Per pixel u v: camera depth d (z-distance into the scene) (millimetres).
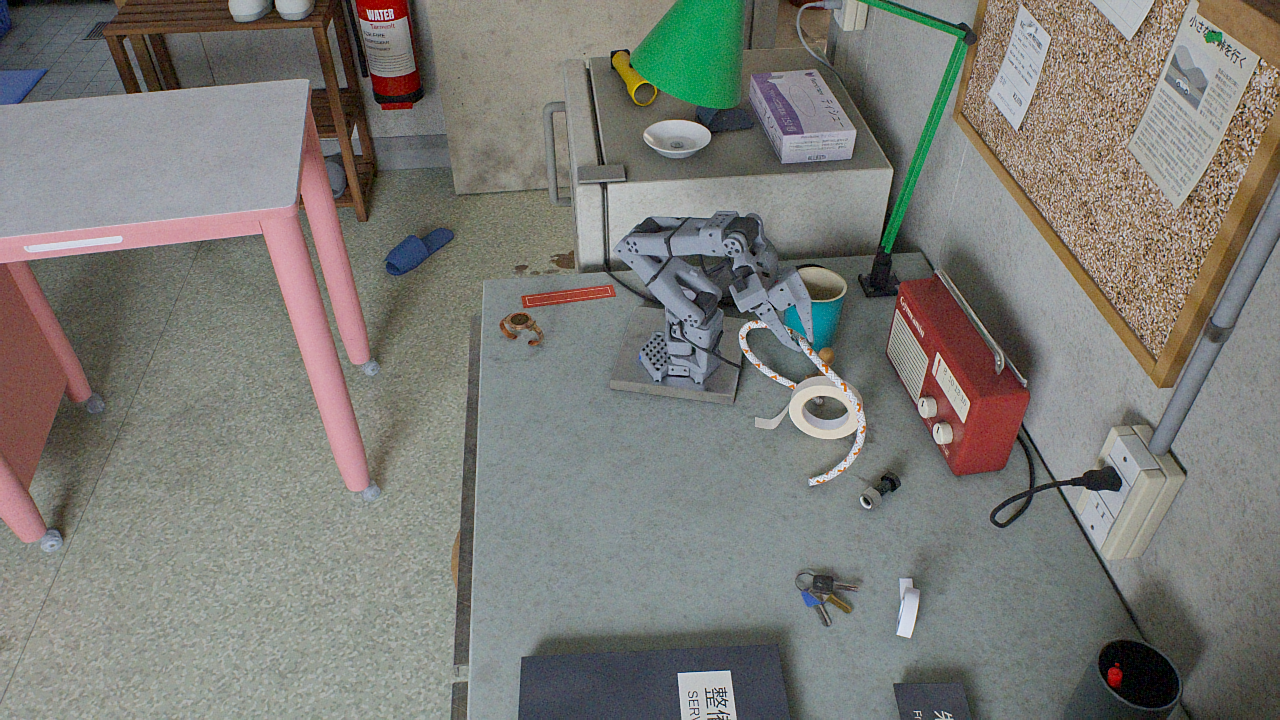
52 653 1793
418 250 2734
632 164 1493
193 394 2334
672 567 1058
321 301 1718
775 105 1538
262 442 2210
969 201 1349
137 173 1631
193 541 1993
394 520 2035
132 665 1774
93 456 2177
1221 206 818
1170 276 894
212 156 1676
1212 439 871
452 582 1914
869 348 1342
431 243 2810
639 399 1263
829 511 1118
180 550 1975
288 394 2334
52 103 1833
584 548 1077
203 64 2862
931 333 1169
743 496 1136
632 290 1438
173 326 2535
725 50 1126
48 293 2646
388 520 2035
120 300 2622
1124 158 952
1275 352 785
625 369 1282
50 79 3690
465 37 2702
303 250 1633
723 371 1279
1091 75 1000
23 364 1978
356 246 2820
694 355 1253
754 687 928
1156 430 913
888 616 1009
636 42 2782
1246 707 851
